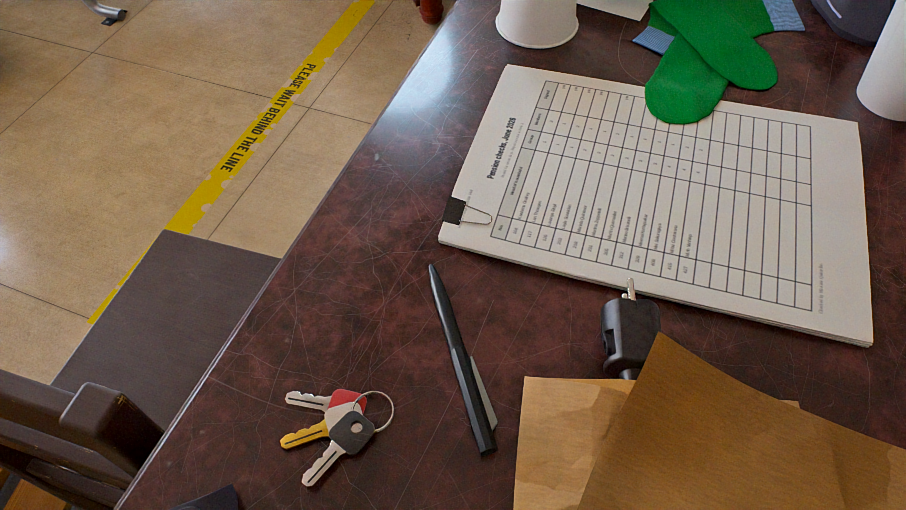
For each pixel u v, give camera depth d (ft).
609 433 1.199
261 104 6.112
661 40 1.957
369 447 1.241
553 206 1.556
